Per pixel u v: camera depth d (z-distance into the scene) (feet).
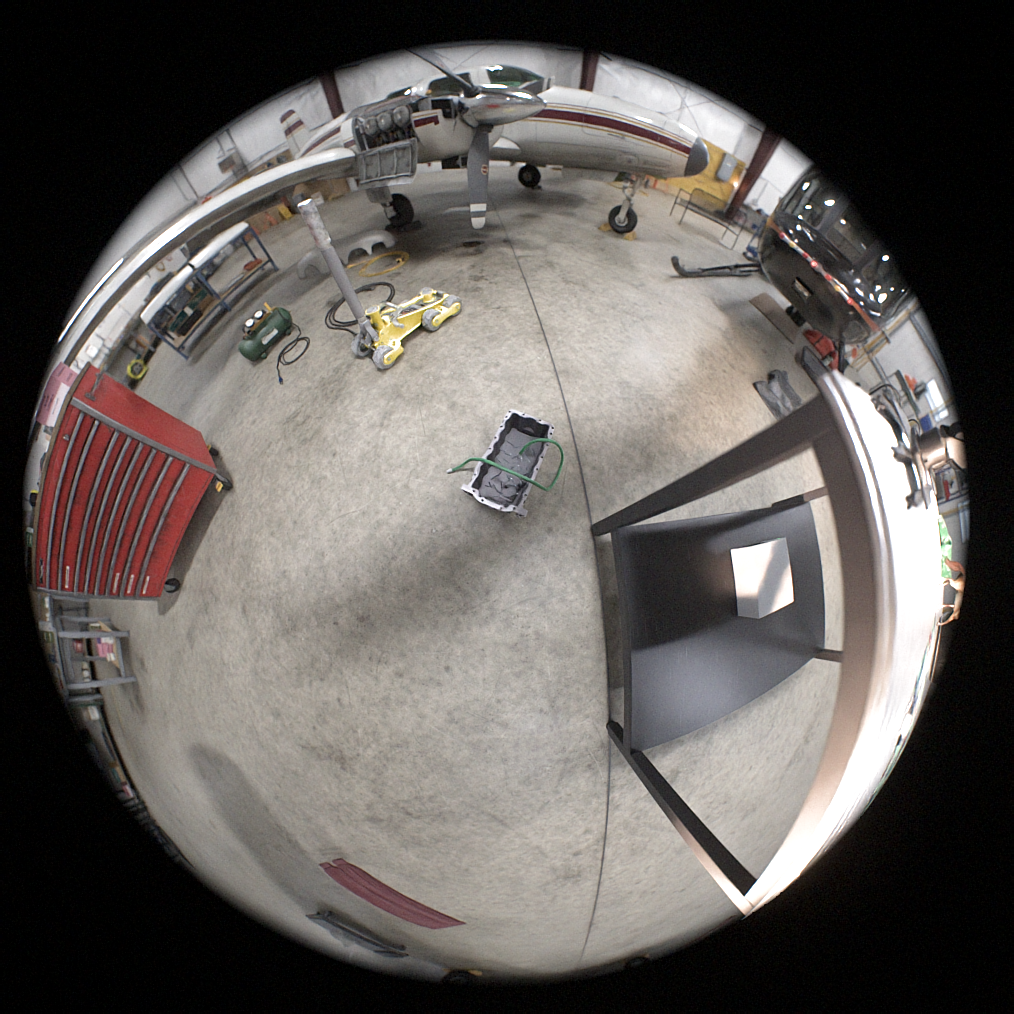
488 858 2.005
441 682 2.846
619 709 2.689
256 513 3.413
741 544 2.406
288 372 4.158
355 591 3.124
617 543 2.511
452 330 4.187
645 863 1.706
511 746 2.612
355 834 2.054
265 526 3.356
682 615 2.255
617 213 5.028
